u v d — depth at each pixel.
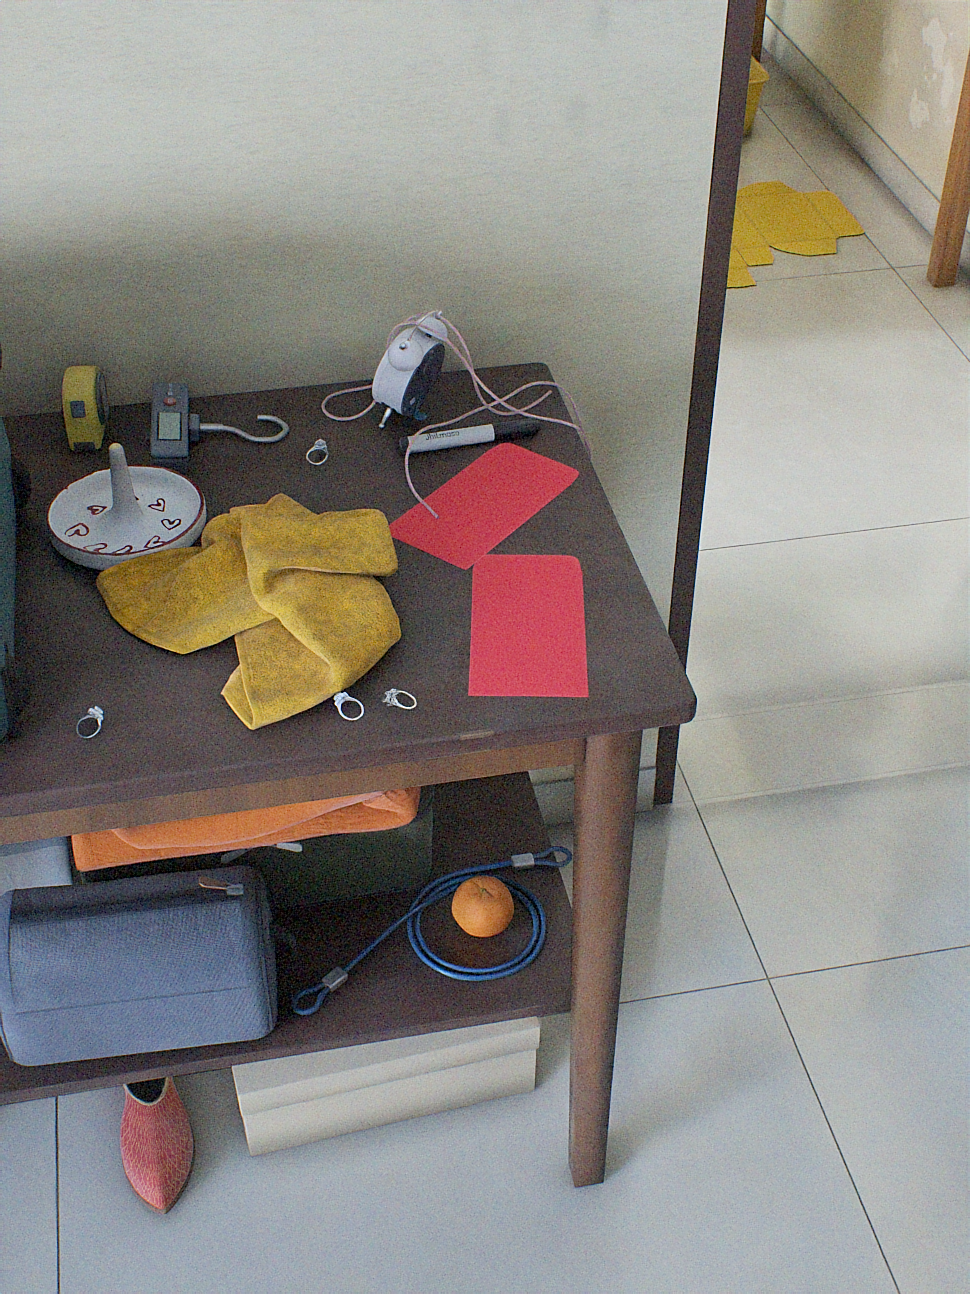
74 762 1.284
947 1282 1.732
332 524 1.429
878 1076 1.925
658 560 1.984
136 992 1.566
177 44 1.496
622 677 1.361
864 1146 1.855
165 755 1.290
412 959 1.723
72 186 1.558
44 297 1.621
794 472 2.862
